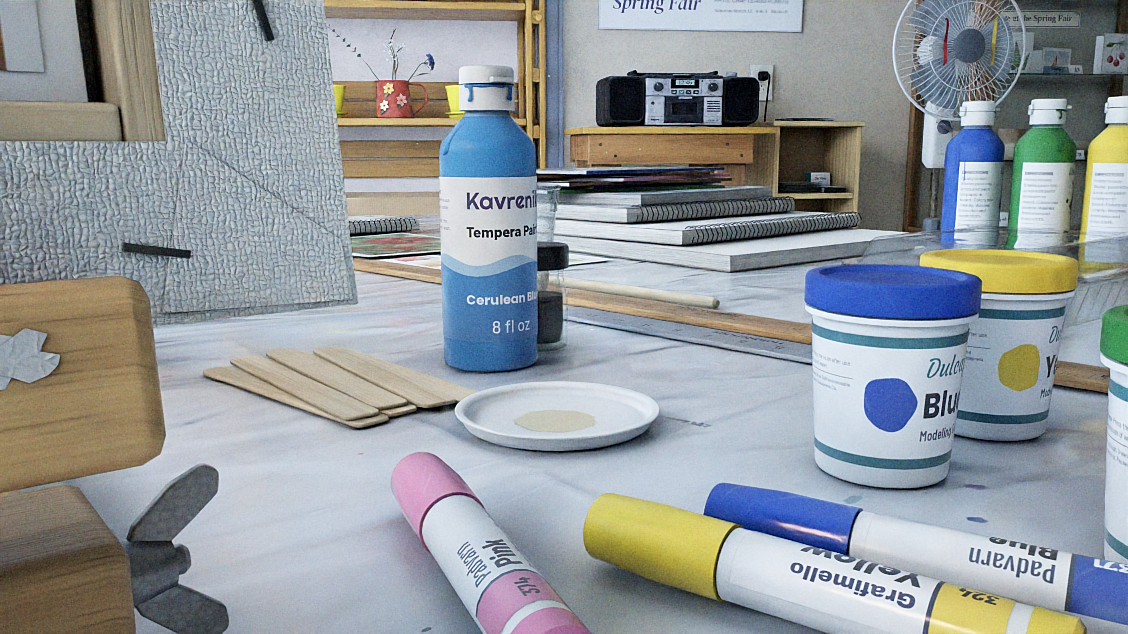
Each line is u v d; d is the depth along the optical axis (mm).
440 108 3169
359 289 815
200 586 263
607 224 1075
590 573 272
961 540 245
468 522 256
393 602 254
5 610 146
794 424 416
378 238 1244
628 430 381
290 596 258
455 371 516
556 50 3126
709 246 995
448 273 510
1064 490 336
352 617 246
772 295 775
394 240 1214
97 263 145
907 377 324
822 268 360
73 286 121
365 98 3129
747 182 3310
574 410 426
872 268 369
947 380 329
